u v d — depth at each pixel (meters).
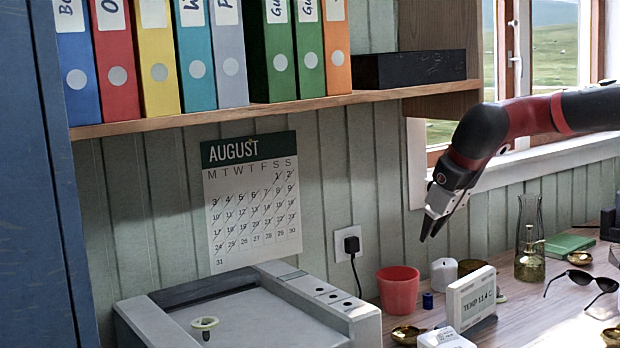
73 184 0.598
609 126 1.109
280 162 1.402
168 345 0.963
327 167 1.483
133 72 0.928
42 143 0.578
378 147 1.563
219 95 1.011
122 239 1.227
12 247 0.574
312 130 1.446
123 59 0.918
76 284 0.611
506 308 1.464
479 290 1.356
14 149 0.565
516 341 1.300
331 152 1.484
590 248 1.827
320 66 1.113
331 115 1.470
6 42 0.550
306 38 1.089
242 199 1.360
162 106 0.960
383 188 1.589
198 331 1.085
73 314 0.625
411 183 1.630
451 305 1.306
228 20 1.003
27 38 0.559
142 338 1.003
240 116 1.034
